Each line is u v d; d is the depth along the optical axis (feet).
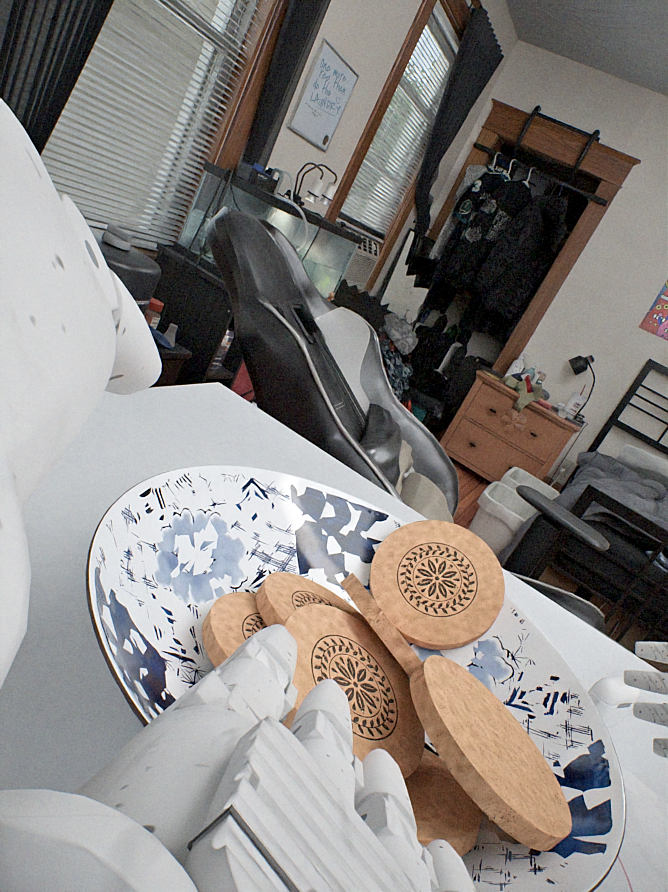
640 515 7.270
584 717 1.185
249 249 4.113
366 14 8.566
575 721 1.186
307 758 0.170
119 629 0.907
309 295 4.876
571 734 1.164
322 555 1.483
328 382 4.527
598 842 0.904
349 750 0.419
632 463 12.178
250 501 1.420
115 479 1.673
